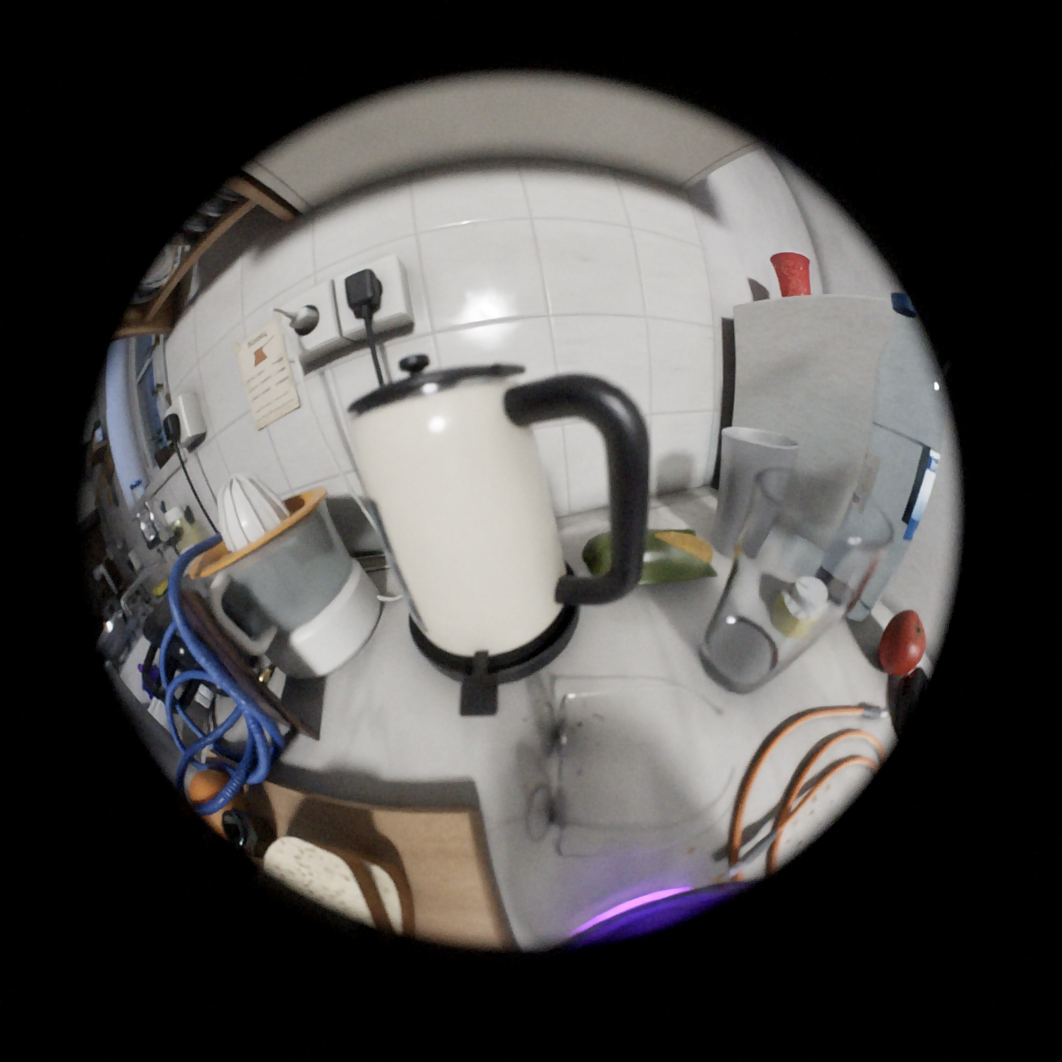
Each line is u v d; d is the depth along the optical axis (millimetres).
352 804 66
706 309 252
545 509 161
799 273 115
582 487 370
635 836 54
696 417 338
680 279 229
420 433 103
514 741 126
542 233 194
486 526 127
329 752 106
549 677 168
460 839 57
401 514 119
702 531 289
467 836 60
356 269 158
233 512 126
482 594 139
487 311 240
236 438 237
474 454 114
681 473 385
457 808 77
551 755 114
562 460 345
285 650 142
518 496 135
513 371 116
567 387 100
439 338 248
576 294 240
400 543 129
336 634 177
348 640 187
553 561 172
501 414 119
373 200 129
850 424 119
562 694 153
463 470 114
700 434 354
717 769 73
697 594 205
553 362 280
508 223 183
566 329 262
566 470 353
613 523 127
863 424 101
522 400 113
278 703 96
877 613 76
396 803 82
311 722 126
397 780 97
